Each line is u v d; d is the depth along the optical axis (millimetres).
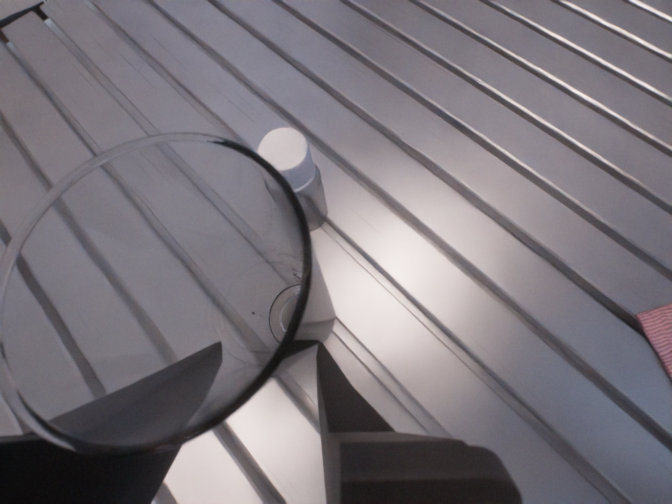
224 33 286
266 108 253
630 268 196
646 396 172
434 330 201
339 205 221
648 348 180
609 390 184
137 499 75
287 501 163
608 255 200
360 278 202
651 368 176
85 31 297
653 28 264
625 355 179
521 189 218
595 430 168
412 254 206
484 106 244
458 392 177
